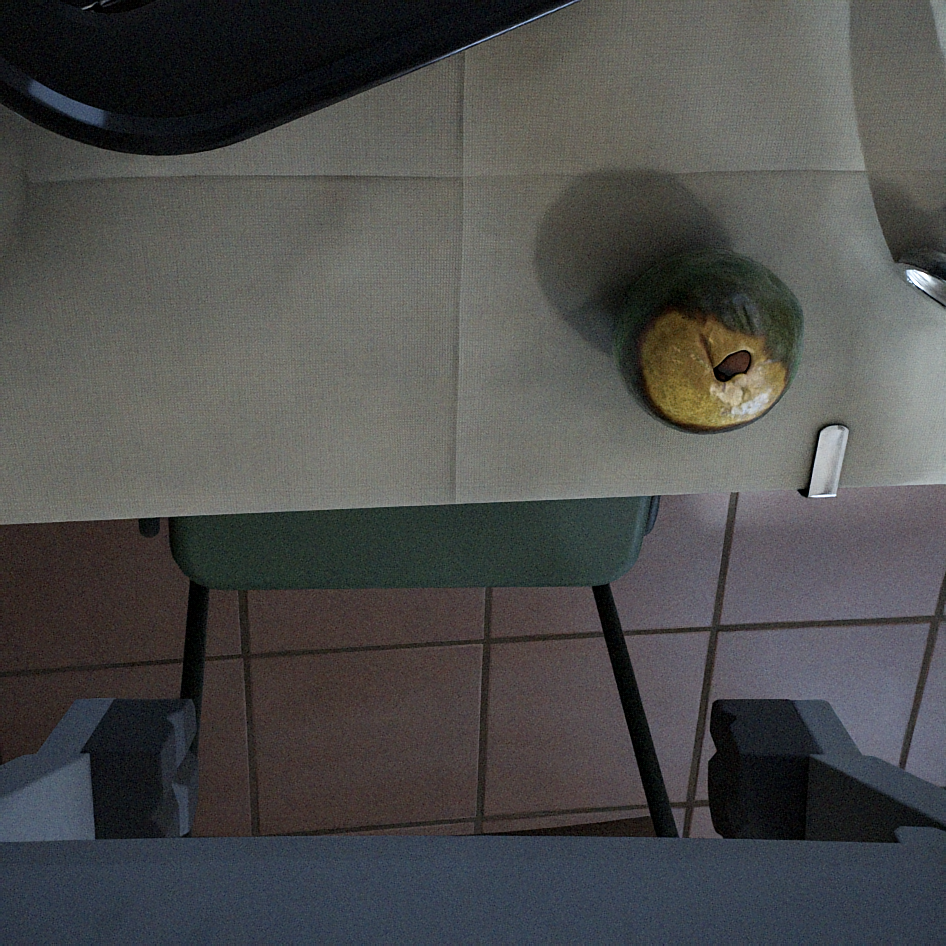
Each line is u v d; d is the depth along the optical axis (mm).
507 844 114
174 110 293
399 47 290
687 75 502
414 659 1561
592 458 581
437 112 495
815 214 538
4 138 422
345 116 491
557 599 1547
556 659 1593
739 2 492
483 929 102
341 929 102
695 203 528
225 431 548
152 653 1500
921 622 1645
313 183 501
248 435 551
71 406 533
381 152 499
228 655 1520
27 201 490
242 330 527
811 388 580
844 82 513
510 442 571
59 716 1525
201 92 292
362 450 562
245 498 566
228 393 540
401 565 942
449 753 1643
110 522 1408
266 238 509
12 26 281
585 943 100
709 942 100
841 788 144
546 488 586
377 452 564
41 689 1503
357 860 110
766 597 1591
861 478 608
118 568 1438
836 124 520
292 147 494
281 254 513
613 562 968
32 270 503
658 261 538
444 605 1527
